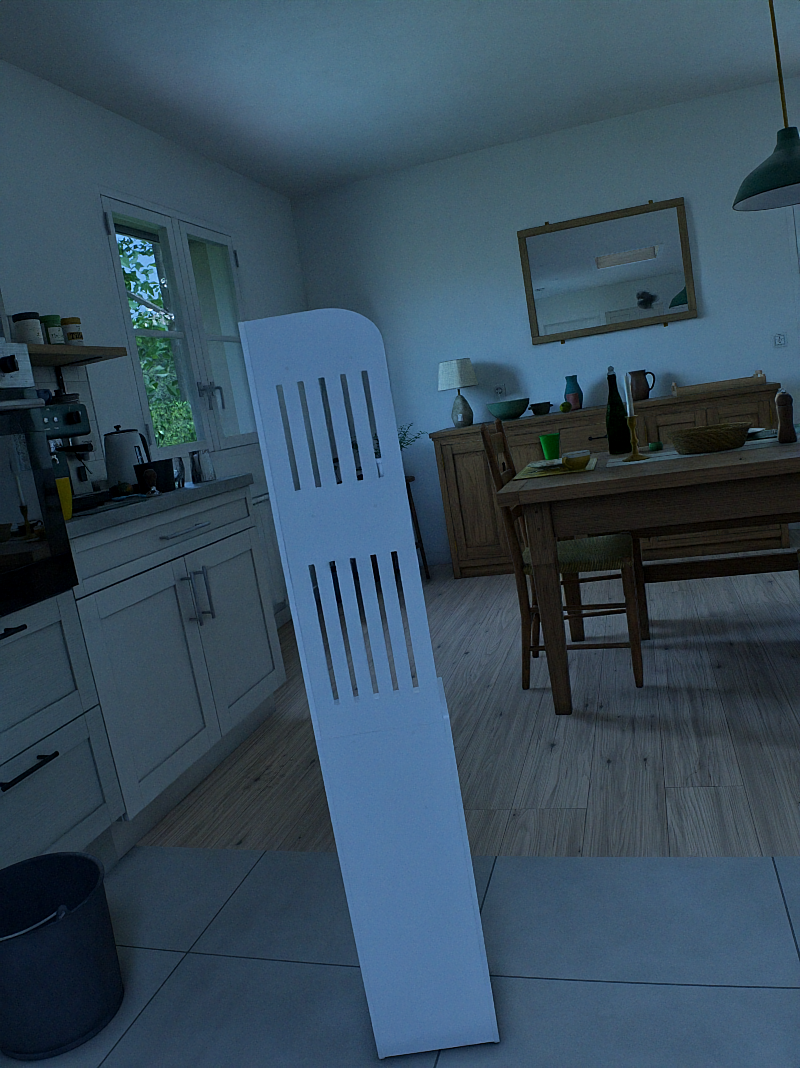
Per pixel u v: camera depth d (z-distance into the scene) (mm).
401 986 1230
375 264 4906
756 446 2490
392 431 1092
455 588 4437
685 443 2542
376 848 1191
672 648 2931
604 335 4603
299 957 1546
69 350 2506
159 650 2208
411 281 4863
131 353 3210
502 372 4816
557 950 1448
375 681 3115
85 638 1911
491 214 4648
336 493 1105
